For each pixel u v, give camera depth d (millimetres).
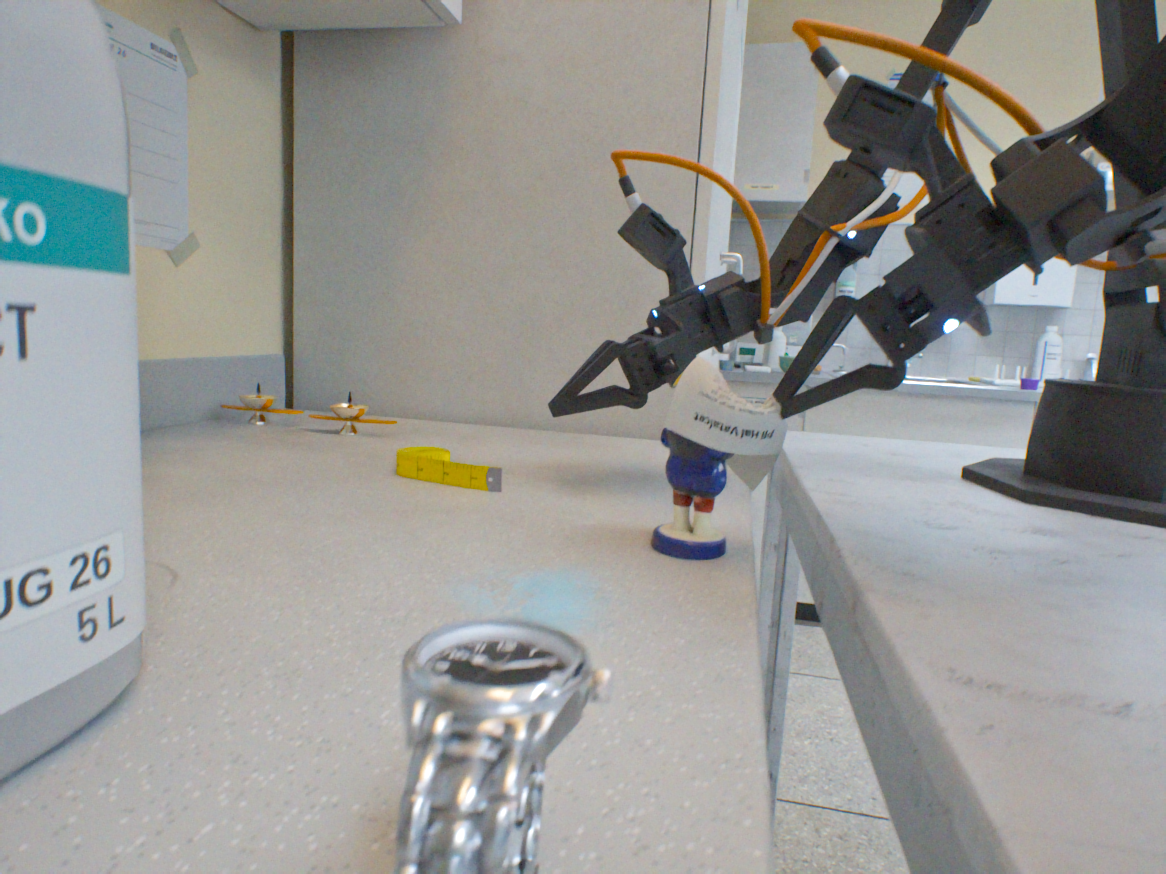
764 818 200
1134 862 151
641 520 503
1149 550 395
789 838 1522
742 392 2580
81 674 210
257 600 328
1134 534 429
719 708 257
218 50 824
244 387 887
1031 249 340
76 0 196
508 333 912
